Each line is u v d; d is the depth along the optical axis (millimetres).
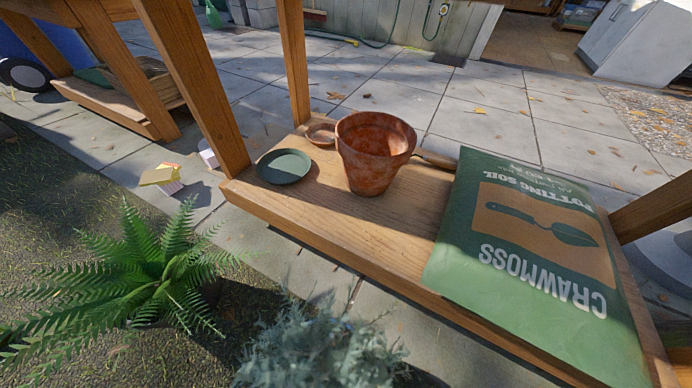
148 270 476
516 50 2645
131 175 927
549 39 3159
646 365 359
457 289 434
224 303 611
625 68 1996
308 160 727
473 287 427
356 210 615
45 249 689
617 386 345
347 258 569
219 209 830
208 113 521
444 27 2249
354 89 1637
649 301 679
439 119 1391
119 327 397
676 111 1659
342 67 1943
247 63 1892
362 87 1669
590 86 1936
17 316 566
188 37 425
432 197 664
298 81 780
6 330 330
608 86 1942
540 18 4469
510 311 406
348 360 202
